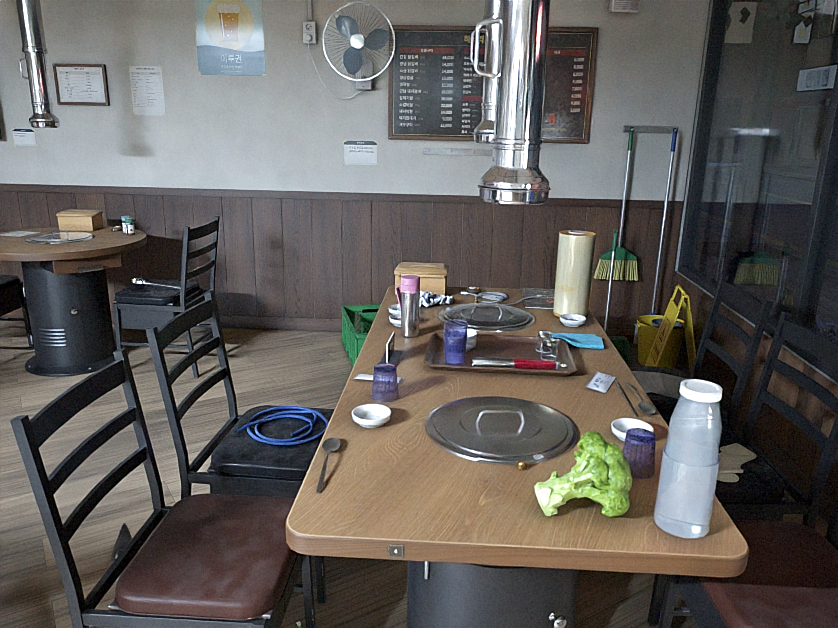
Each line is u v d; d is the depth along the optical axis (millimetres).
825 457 1797
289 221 4372
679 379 2579
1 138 4270
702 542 1131
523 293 2708
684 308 3504
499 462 1379
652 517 1200
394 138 4163
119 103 4217
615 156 4134
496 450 1406
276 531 1585
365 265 4427
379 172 4246
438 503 1230
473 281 4415
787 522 1665
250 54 4086
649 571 1107
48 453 2861
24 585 2061
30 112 4265
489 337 2131
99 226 4070
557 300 2397
